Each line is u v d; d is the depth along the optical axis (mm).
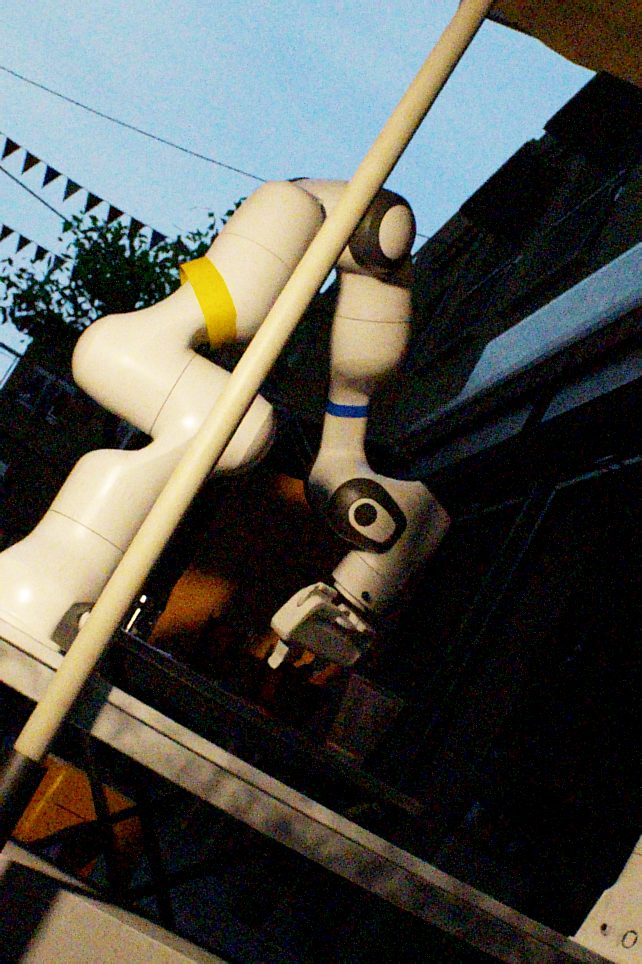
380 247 1726
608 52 2530
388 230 1721
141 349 1623
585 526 6638
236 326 1667
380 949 3324
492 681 6441
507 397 7404
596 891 9612
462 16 1551
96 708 1411
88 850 2938
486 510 7555
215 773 1428
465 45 1550
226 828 9241
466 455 7799
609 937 1657
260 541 2206
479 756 6384
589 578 9818
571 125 10678
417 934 3332
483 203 12633
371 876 1447
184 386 1623
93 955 1446
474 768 6369
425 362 12309
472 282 13016
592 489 6327
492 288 11587
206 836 10595
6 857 1442
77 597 1513
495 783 6628
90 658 1370
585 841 12778
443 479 8194
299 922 6453
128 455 1608
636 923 1639
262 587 2160
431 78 1529
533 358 7345
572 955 1480
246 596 2170
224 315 1649
